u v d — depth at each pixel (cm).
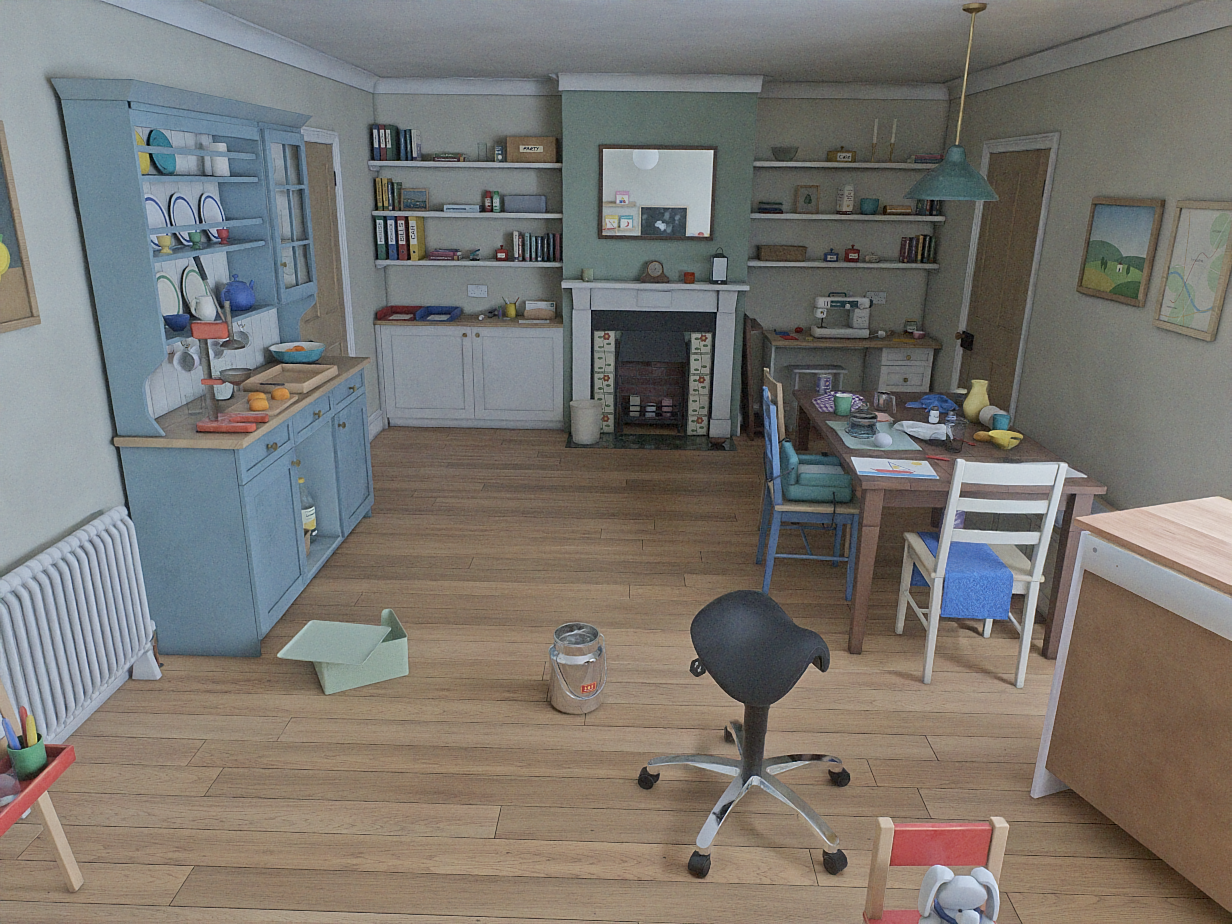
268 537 340.2
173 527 321.3
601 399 634.4
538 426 651.3
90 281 297.6
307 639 318.5
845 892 229.1
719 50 460.0
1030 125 476.4
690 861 233.1
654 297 607.3
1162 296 351.3
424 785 267.3
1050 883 233.0
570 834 248.1
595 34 415.3
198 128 321.5
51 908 220.7
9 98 257.4
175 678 322.5
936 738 293.5
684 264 604.4
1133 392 373.2
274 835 246.2
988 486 317.8
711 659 234.4
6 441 259.2
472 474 550.5
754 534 462.2
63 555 270.5
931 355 609.6
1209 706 211.0
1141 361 367.8
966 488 318.3
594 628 308.3
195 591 329.3
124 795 261.2
